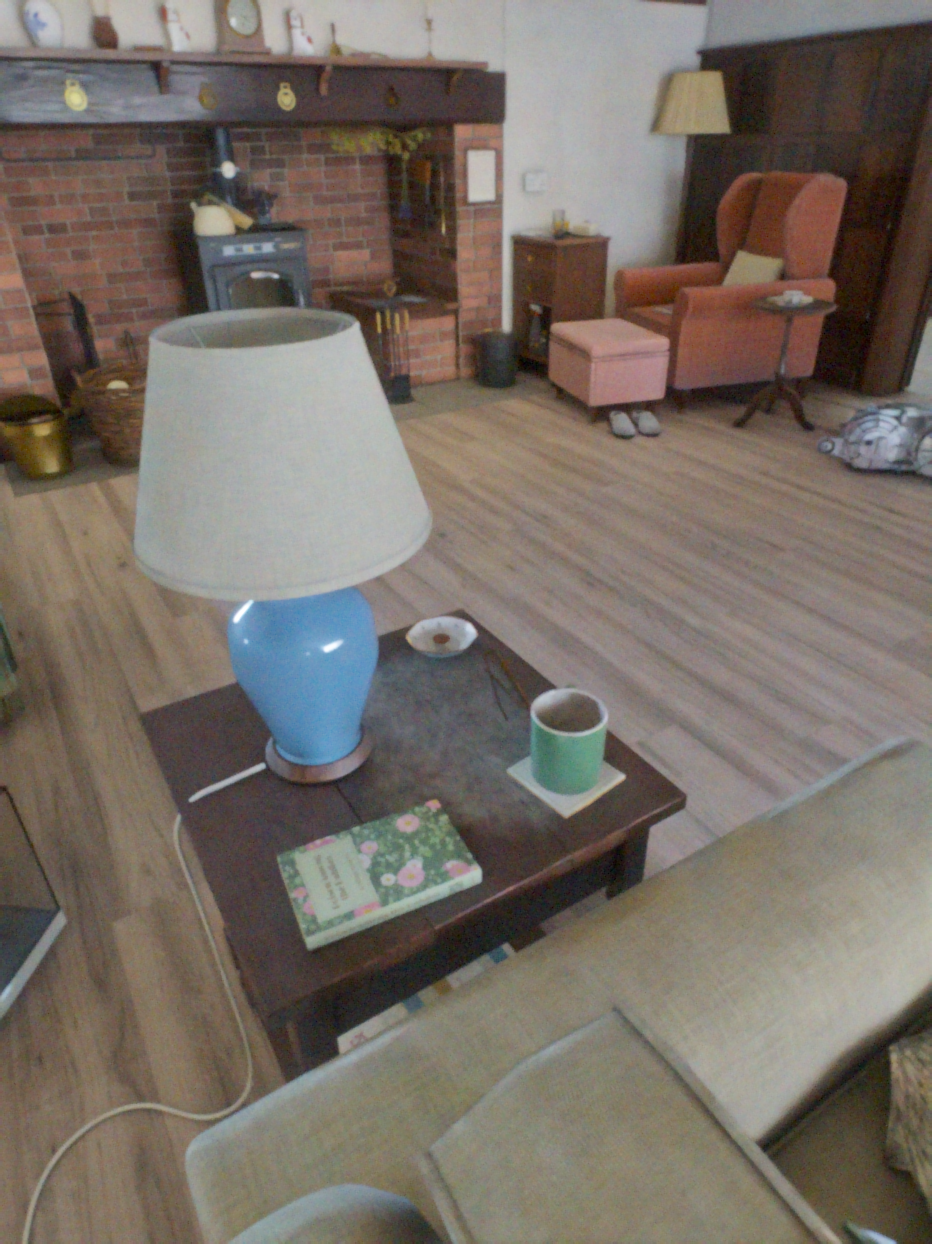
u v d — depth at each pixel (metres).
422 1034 0.673
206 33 3.421
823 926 0.765
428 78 3.956
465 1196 0.341
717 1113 0.348
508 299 4.771
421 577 2.689
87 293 4.323
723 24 4.586
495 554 2.828
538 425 4.078
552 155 4.513
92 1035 1.326
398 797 0.913
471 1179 0.346
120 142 4.106
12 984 1.377
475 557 2.810
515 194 4.498
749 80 4.527
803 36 4.213
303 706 0.850
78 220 4.163
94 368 3.992
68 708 2.097
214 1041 1.314
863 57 3.971
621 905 0.789
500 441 3.874
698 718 2.017
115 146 4.108
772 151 4.526
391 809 0.897
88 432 4.087
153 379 0.687
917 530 2.938
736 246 4.488
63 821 1.747
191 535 0.693
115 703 2.112
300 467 0.678
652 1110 0.352
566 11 4.196
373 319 4.597
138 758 1.922
